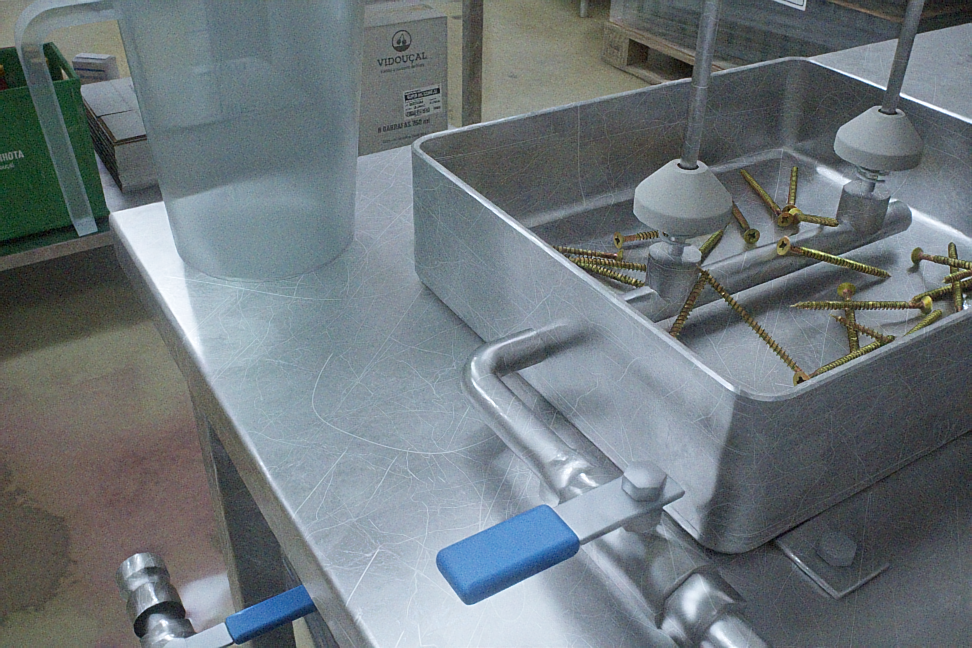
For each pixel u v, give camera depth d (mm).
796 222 523
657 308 419
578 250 481
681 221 387
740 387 297
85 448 1646
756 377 406
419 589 322
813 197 554
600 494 290
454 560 263
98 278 2119
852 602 320
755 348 424
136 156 2012
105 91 2209
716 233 506
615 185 544
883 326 441
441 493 361
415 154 445
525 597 320
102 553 1447
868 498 363
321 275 493
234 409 401
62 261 2178
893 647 305
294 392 411
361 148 2169
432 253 460
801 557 333
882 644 306
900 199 543
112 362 1857
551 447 334
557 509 284
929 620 314
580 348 368
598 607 317
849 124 462
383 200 566
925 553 339
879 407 332
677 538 292
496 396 358
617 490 291
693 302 401
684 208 387
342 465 373
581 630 309
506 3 4050
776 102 584
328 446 382
